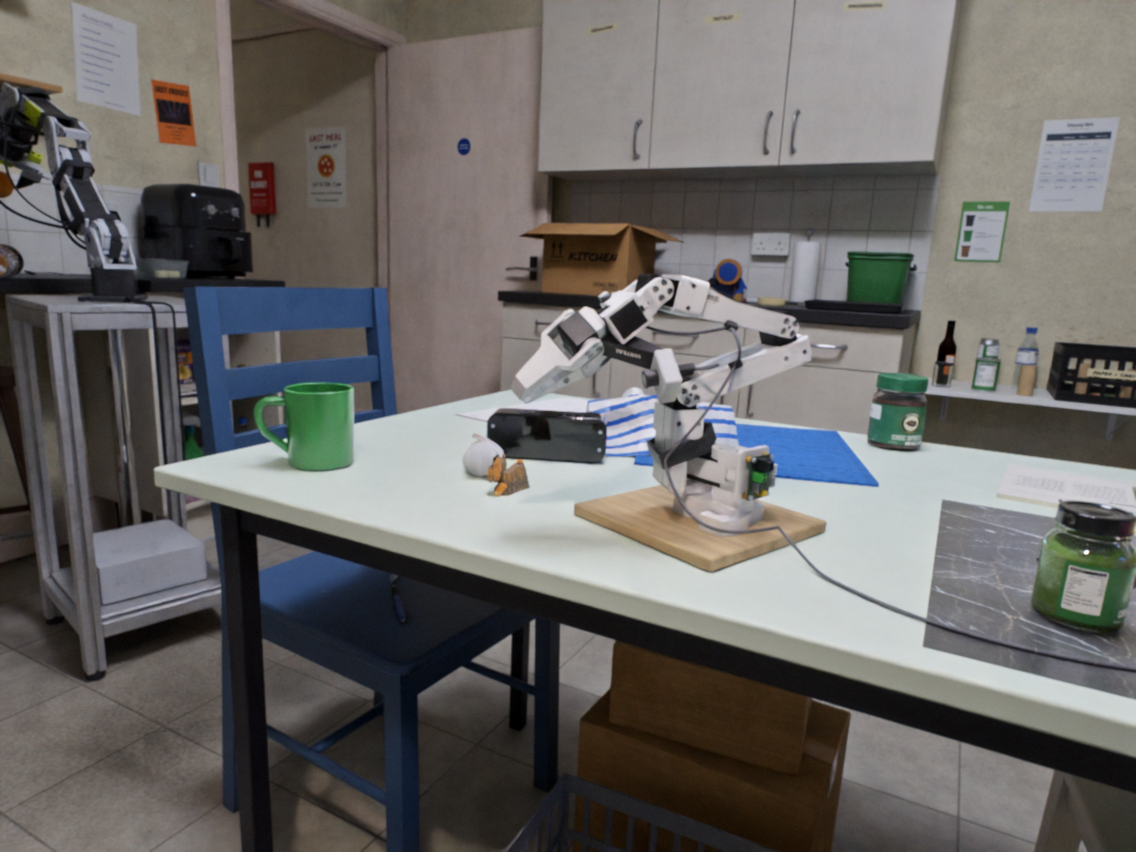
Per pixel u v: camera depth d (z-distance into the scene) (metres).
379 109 3.695
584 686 1.805
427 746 1.554
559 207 3.411
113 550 1.874
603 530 0.720
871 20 2.397
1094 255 2.489
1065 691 0.465
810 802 1.033
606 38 2.829
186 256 2.446
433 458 0.962
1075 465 1.079
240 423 2.768
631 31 2.778
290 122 4.112
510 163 3.338
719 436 1.035
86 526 1.664
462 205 3.500
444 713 1.671
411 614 1.162
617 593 0.590
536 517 0.750
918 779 1.517
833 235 2.863
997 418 2.710
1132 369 2.475
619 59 2.819
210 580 1.958
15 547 2.399
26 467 1.902
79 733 1.547
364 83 3.822
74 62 2.369
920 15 2.331
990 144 2.576
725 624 0.550
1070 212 2.501
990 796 1.476
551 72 2.961
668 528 0.696
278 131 4.166
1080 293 2.526
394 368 3.875
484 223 3.459
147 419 2.371
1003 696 0.467
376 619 1.141
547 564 0.631
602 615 0.660
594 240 2.864
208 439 1.192
